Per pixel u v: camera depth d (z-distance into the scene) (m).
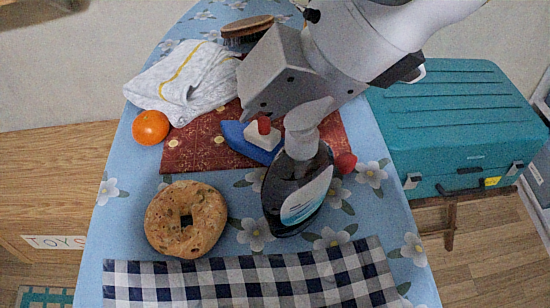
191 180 0.361
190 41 0.569
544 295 1.049
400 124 0.734
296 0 0.907
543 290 1.064
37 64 0.959
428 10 0.188
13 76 0.975
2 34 0.850
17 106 1.076
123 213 0.365
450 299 1.097
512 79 1.175
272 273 0.317
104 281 0.308
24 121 1.136
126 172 0.405
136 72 1.042
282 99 0.309
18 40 0.879
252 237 0.345
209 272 0.318
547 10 0.924
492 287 1.108
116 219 0.359
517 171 0.812
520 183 1.380
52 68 0.981
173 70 0.489
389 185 0.384
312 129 0.255
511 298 1.065
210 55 0.513
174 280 0.311
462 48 1.057
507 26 0.984
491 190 0.876
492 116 0.757
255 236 0.345
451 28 0.994
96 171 0.992
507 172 0.792
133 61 1.008
